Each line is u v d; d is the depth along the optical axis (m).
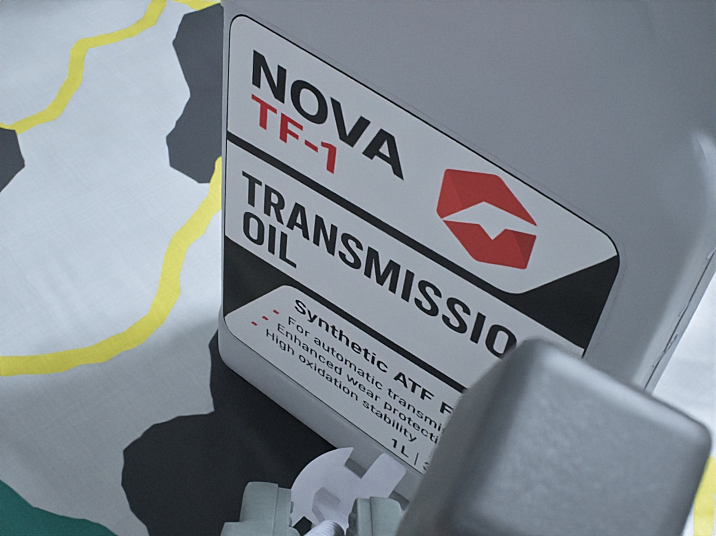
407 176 0.281
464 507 0.104
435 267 0.296
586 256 0.256
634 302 0.254
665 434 0.111
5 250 0.440
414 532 0.113
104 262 0.441
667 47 0.216
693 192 0.230
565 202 0.251
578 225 0.252
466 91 0.248
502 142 0.251
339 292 0.332
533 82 0.234
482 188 0.266
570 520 0.106
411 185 0.282
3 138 0.478
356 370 0.353
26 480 0.378
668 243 0.237
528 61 0.231
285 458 0.395
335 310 0.340
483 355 0.305
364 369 0.349
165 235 0.453
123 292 0.433
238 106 0.309
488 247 0.277
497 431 0.108
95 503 0.376
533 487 0.106
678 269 0.243
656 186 0.230
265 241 0.342
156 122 0.492
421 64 0.252
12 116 0.487
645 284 0.248
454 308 0.301
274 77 0.291
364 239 0.308
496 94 0.243
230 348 0.398
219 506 0.380
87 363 0.411
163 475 0.386
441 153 0.268
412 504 0.122
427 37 0.246
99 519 0.372
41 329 0.419
